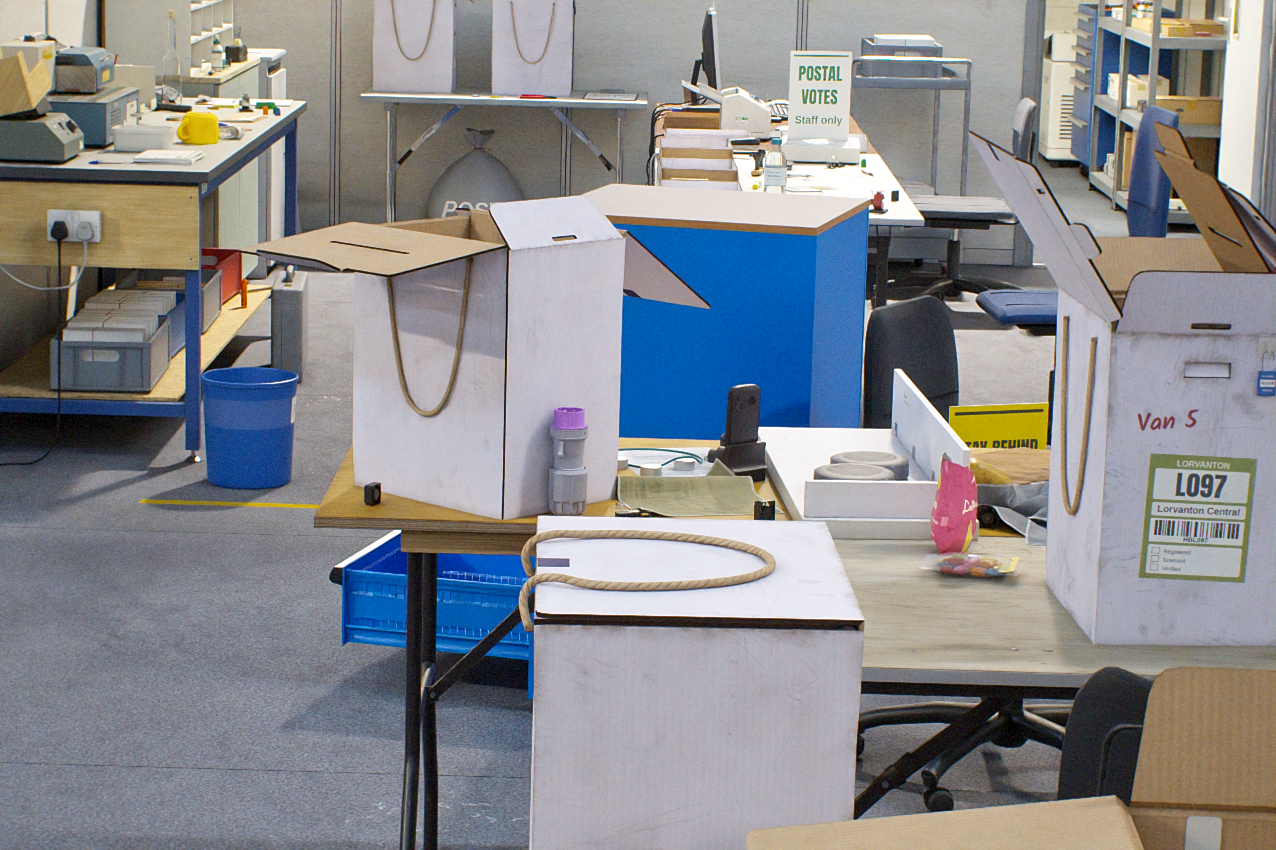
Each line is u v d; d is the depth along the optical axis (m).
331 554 7.574
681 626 2.324
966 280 11.769
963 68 13.154
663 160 9.436
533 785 2.348
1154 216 8.638
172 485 8.325
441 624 6.307
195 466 8.584
